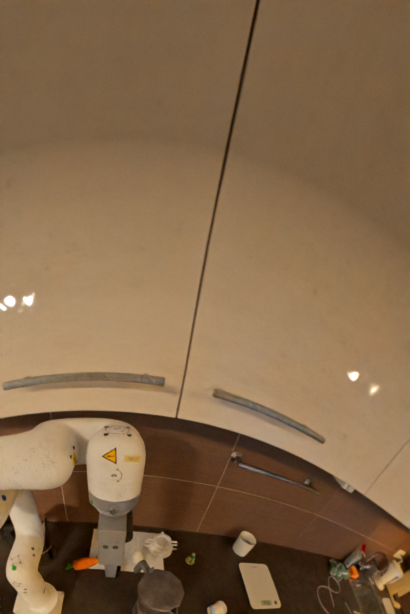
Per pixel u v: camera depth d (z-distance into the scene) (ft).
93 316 0.410
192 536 2.983
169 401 0.735
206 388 0.649
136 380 0.576
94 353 0.559
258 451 1.776
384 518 1.813
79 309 0.380
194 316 0.385
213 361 0.530
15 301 0.311
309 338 0.287
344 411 0.468
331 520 2.299
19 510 1.456
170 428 1.758
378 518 1.875
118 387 0.698
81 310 0.384
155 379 0.565
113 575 1.459
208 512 2.669
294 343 0.332
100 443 0.686
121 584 2.514
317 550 2.968
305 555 2.992
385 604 2.506
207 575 2.638
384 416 0.361
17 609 2.025
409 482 0.534
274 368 0.465
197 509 2.648
